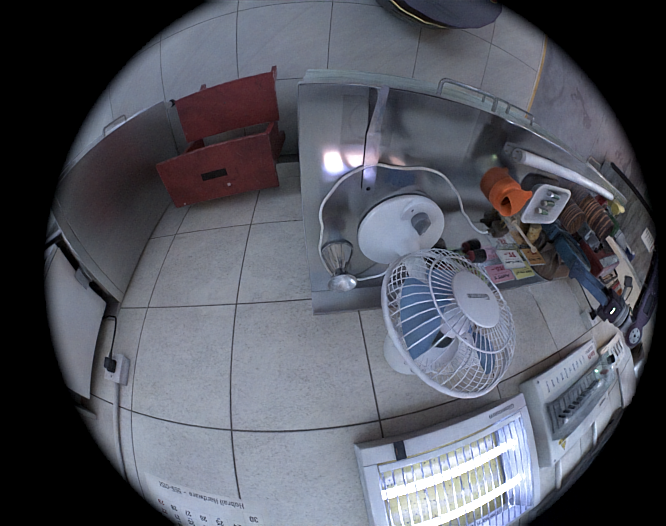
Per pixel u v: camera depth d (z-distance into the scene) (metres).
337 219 0.375
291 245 0.650
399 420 0.388
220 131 0.659
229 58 0.566
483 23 0.358
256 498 0.256
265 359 0.444
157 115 0.521
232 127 0.662
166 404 0.335
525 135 0.262
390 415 0.395
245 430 0.346
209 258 0.596
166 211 0.725
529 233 0.454
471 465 0.273
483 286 0.258
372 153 0.281
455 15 0.357
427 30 0.563
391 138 0.270
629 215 0.883
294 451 0.334
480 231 0.426
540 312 0.570
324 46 0.624
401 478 0.299
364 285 0.554
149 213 0.608
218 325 0.477
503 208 0.369
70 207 0.213
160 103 0.509
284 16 0.464
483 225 0.438
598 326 0.539
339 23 0.536
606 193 0.340
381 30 0.575
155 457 0.244
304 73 0.717
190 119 0.576
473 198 0.373
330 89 0.206
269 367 0.435
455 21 0.383
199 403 0.359
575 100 0.682
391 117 0.245
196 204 0.754
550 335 0.518
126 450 0.215
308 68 0.701
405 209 0.348
